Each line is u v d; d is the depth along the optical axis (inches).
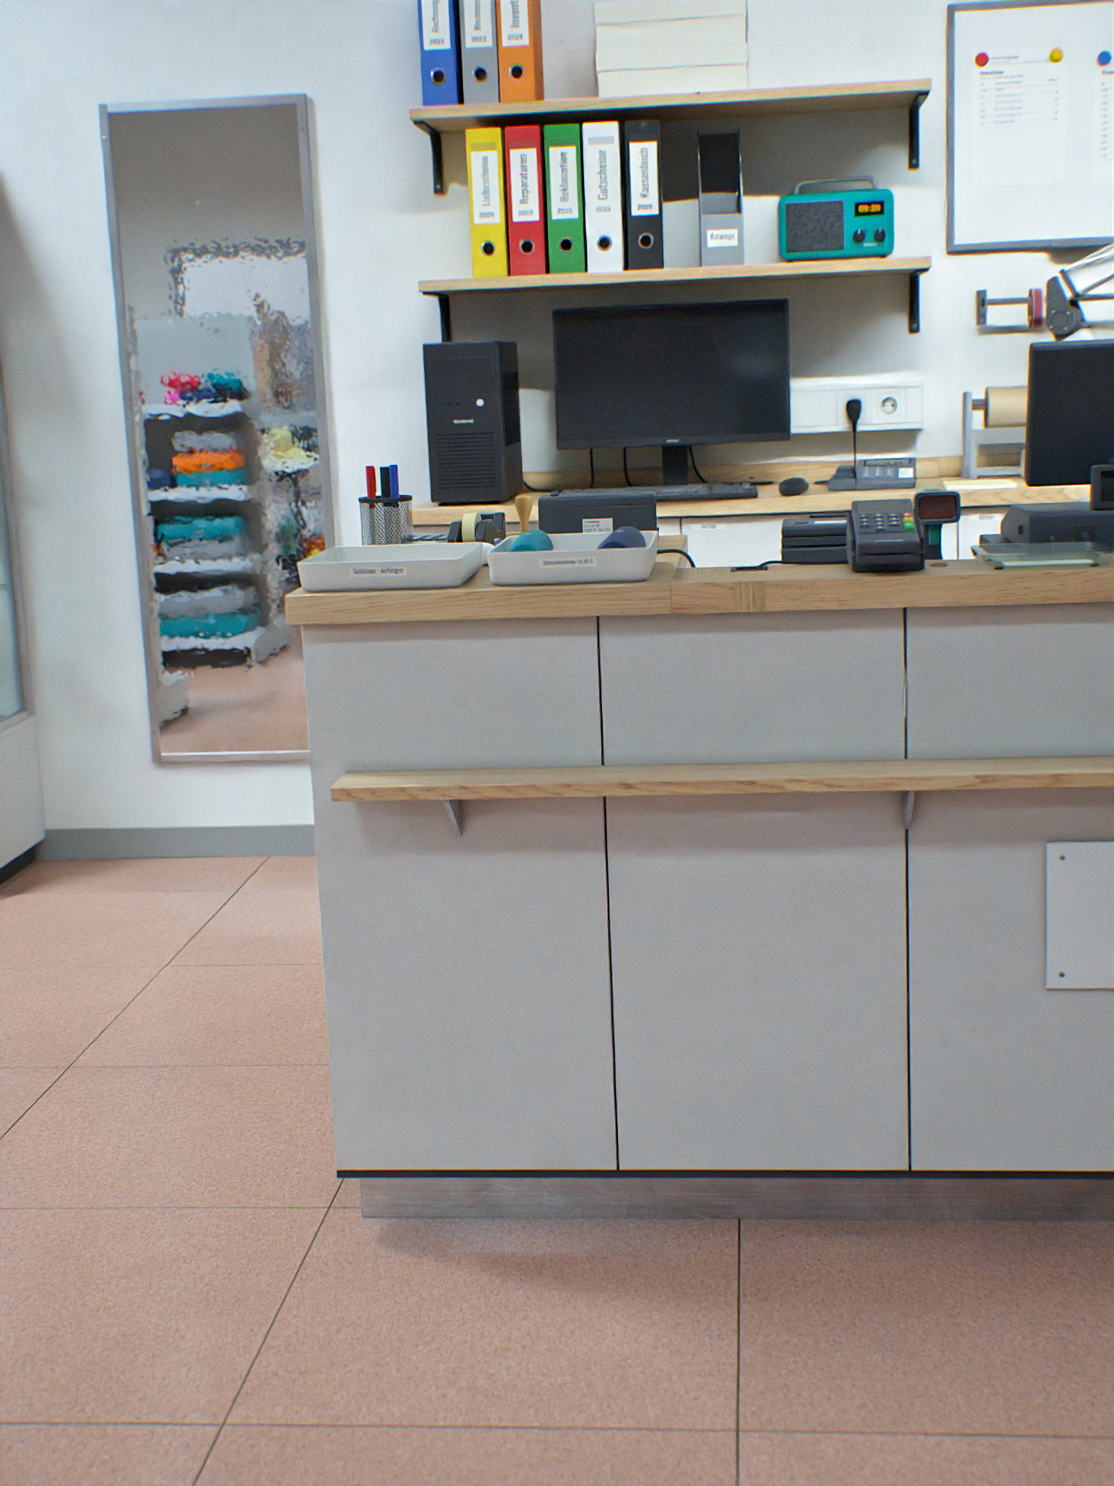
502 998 107.35
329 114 185.40
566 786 100.47
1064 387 113.12
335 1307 102.65
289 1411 92.66
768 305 177.34
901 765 101.15
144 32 185.61
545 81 182.99
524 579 102.35
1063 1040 104.80
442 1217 112.85
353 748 105.47
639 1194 111.43
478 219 174.59
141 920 177.57
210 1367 97.07
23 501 195.26
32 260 190.66
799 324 184.94
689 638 102.62
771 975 105.66
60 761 200.03
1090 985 103.78
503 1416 91.39
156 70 186.16
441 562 102.19
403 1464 87.79
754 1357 95.78
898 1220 110.11
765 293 184.70
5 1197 118.40
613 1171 108.97
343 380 189.99
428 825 105.89
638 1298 102.22
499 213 174.29
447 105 173.01
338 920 107.39
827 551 119.31
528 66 171.72
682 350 178.55
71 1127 128.99
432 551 111.30
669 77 171.83
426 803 105.67
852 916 104.62
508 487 176.75
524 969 106.91
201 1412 92.93
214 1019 149.33
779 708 102.87
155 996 155.52
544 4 181.72
